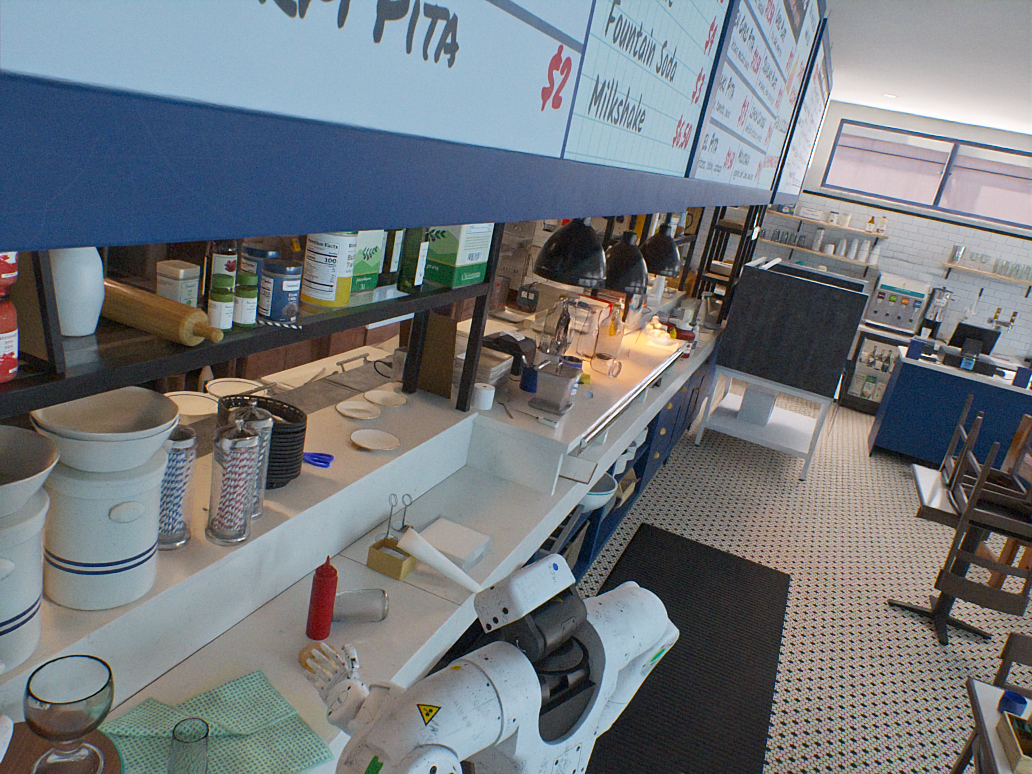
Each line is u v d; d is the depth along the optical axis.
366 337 6.180
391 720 0.810
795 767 3.078
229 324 1.565
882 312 8.521
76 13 0.355
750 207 6.283
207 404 2.859
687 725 3.177
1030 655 2.762
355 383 3.113
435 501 2.579
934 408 6.830
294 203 0.518
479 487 2.744
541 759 0.939
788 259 9.126
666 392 4.494
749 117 2.709
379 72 0.581
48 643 1.326
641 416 3.885
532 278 10.361
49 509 1.371
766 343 6.022
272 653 1.738
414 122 0.646
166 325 1.424
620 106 1.158
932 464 7.272
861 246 8.696
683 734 3.121
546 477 2.787
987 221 8.373
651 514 5.024
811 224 8.962
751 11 2.144
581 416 3.026
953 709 3.658
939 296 8.371
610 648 1.004
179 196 0.426
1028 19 3.838
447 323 2.782
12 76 0.327
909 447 6.974
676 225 5.745
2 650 1.223
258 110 0.478
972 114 7.408
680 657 3.609
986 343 6.863
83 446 1.297
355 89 0.561
